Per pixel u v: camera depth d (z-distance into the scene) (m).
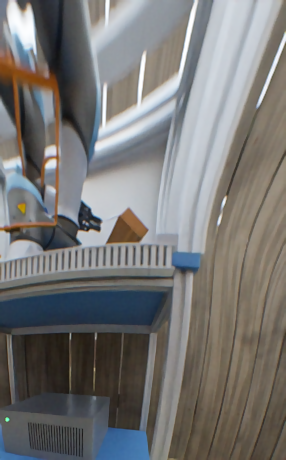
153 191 0.616
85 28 0.306
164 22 0.491
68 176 0.354
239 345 0.790
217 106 0.204
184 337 0.304
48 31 0.292
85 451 0.602
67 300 0.489
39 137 0.414
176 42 0.567
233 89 0.196
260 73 0.549
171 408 0.351
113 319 0.719
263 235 0.617
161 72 0.579
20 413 0.609
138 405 1.010
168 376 0.333
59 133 0.337
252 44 0.191
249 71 0.194
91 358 0.976
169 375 0.332
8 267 0.285
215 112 0.201
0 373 1.119
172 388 0.345
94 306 0.546
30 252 0.356
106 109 0.615
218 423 0.941
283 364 0.762
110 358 0.956
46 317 0.702
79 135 0.332
